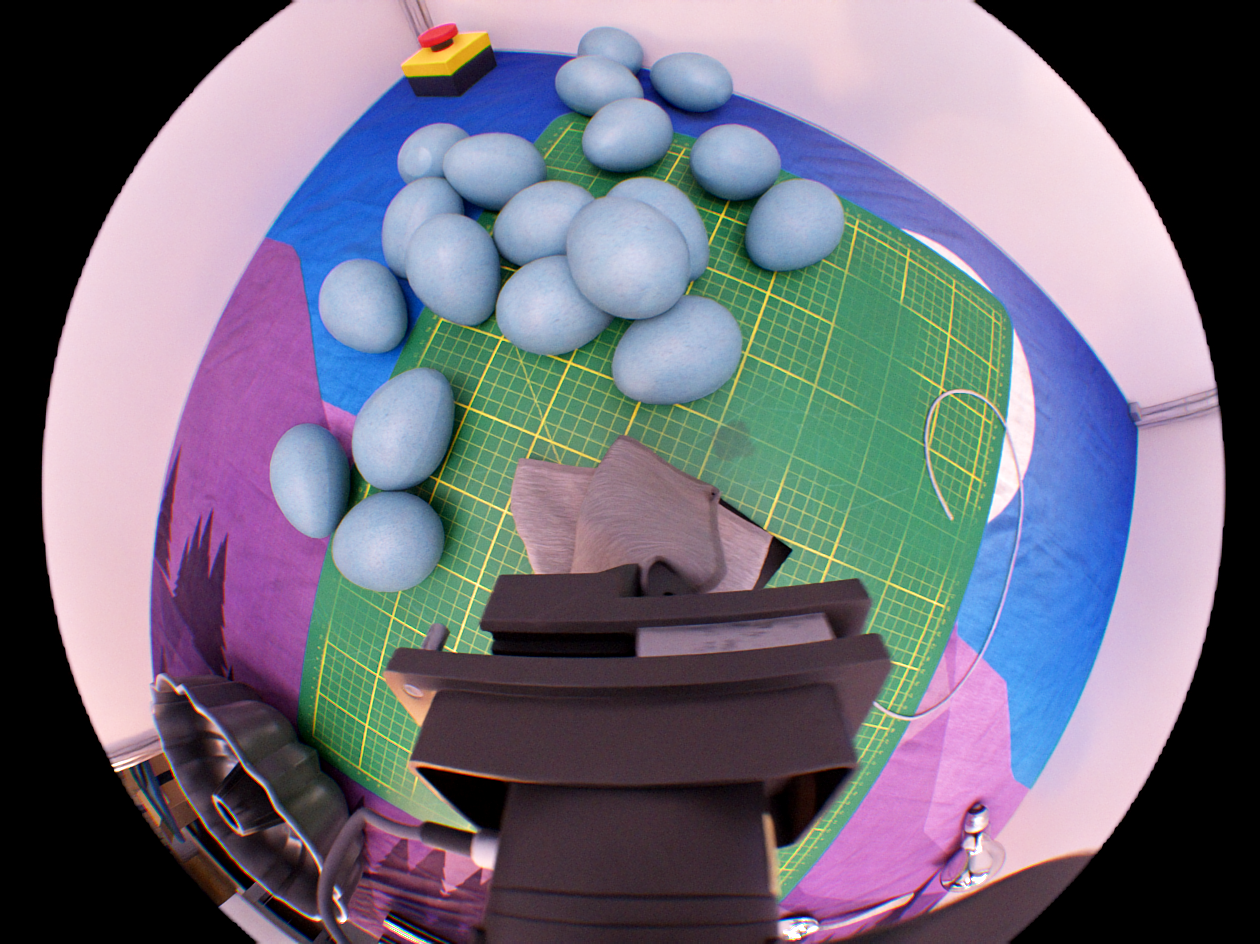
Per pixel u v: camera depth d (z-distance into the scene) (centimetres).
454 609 25.8
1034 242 23.6
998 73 10.1
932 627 25.6
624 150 23.0
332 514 22.7
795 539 26.0
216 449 26.7
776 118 28.3
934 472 26.2
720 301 26.9
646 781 5.9
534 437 26.4
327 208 28.0
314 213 28.0
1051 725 25.0
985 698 25.4
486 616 9.1
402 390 20.9
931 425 26.4
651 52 26.6
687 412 26.4
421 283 21.8
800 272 27.0
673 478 25.1
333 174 28.3
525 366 26.6
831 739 6.0
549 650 9.4
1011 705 25.3
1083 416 26.8
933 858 24.3
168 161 8.9
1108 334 23.5
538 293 20.9
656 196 20.9
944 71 14.2
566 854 5.0
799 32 18.4
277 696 25.5
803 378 26.6
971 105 15.7
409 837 7.2
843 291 26.9
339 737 25.1
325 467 22.2
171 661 25.4
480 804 8.5
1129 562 24.7
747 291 26.9
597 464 26.3
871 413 26.4
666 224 17.7
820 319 26.8
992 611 25.9
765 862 5.4
